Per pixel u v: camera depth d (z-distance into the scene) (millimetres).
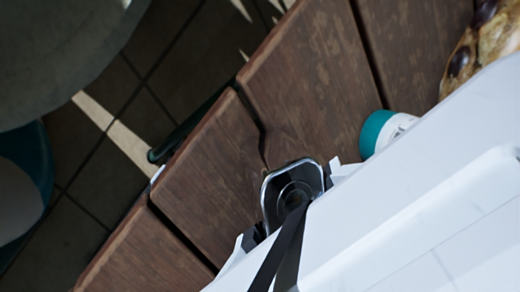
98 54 181
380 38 165
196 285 193
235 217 182
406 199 74
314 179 132
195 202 169
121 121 741
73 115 701
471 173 67
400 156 87
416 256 64
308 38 152
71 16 181
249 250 157
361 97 176
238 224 185
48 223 782
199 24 711
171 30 697
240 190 175
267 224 134
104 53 182
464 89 87
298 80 159
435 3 167
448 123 82
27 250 793
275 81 155
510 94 72
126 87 714
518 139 61
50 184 583
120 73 698
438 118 86
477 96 80
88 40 178
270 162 130
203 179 164
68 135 715
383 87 180
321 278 81
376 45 166
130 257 169
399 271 61
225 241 186
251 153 148
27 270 815
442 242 58
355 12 159
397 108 188
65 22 182
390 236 73
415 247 65
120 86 709
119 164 781
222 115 153
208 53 743
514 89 72
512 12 153
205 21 713
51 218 780
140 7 180
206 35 726
